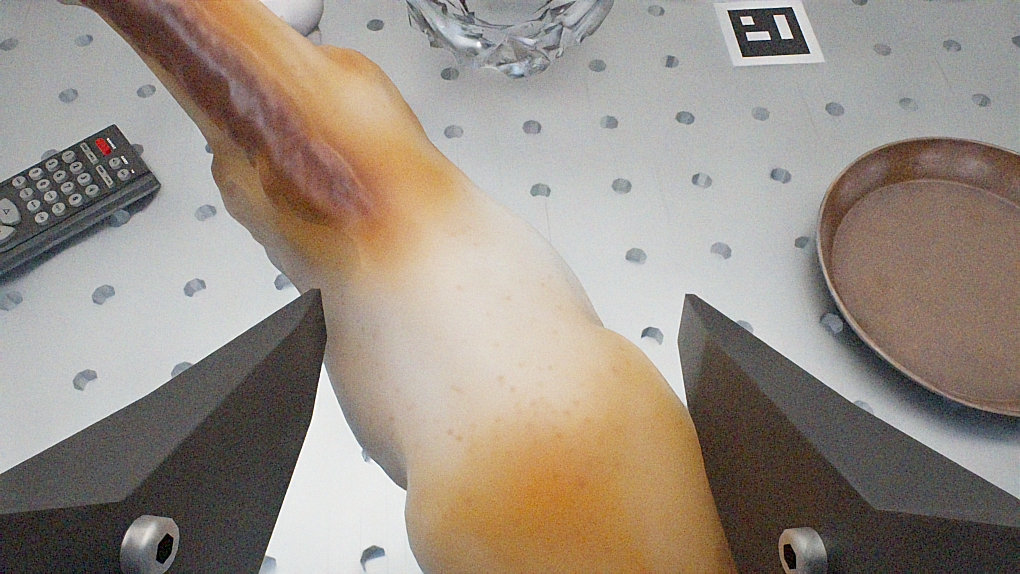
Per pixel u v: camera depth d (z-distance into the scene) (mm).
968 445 378
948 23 533
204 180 456
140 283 420
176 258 428
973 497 75
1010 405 378
